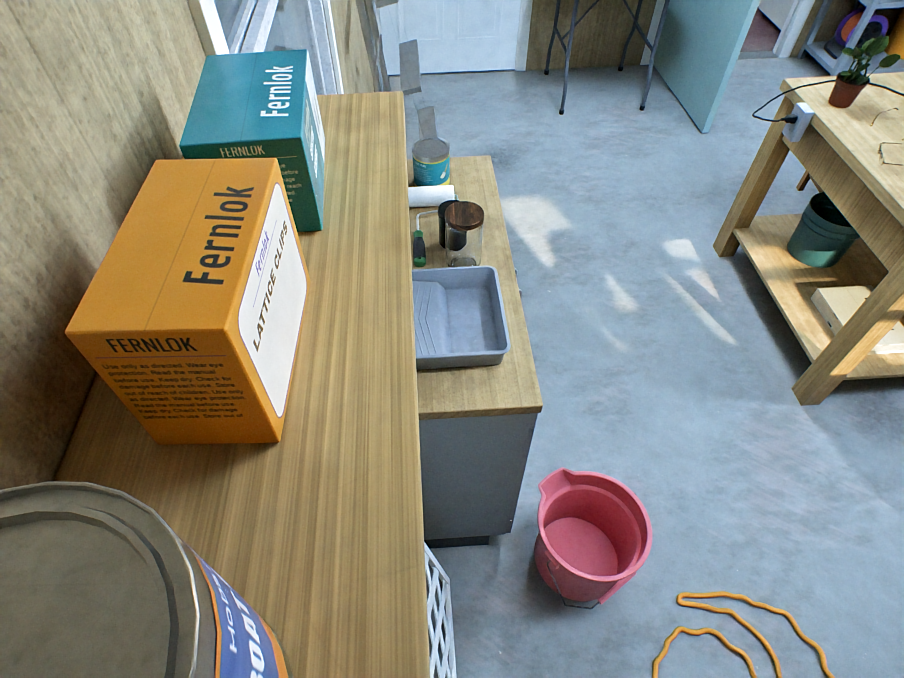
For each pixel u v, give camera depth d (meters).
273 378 0.308
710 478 2.030
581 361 2.368
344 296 0.391
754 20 4.416
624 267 2.718
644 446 2.114
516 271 1.626
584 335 2.456
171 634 0.146
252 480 0.306
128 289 0.258
